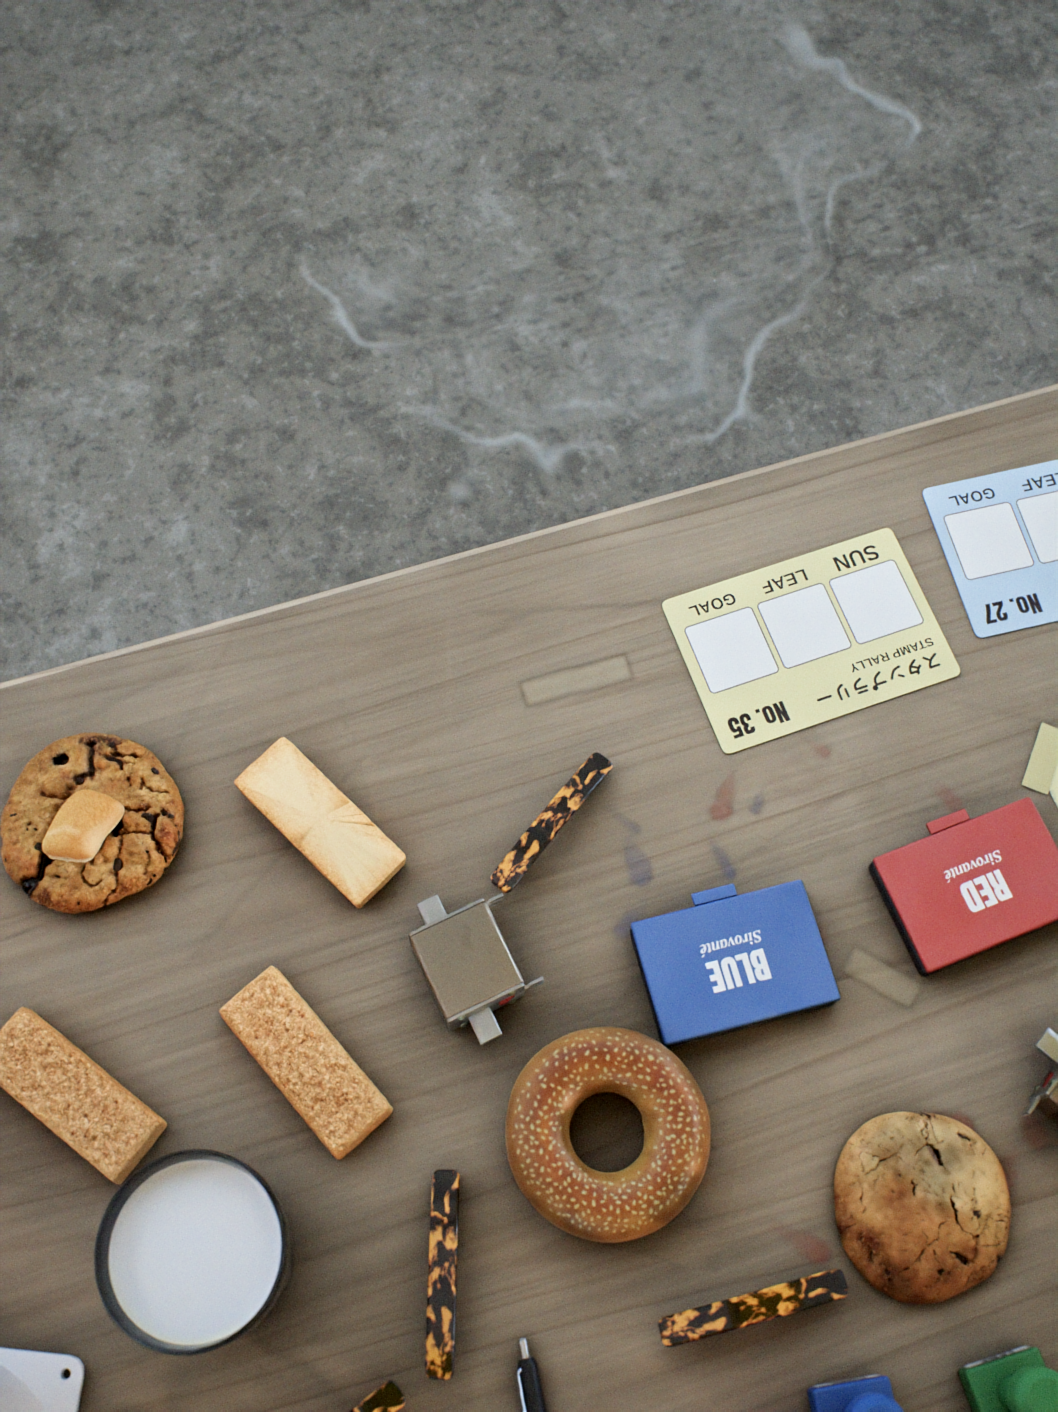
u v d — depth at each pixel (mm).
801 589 877
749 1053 783
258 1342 733
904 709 852
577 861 820
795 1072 779
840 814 829
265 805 815
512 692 856
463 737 846
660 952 784
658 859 820
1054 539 889
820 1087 777
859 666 860
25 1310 739
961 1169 747
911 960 800
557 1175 729
